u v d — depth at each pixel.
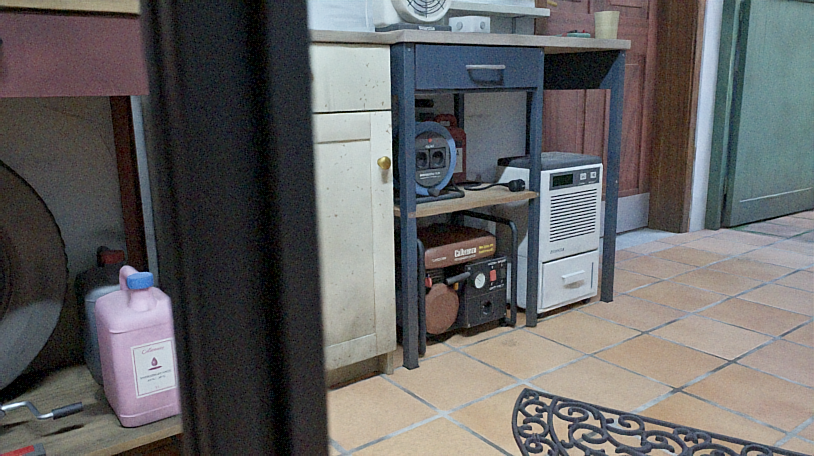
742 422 1.387
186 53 0.168
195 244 0.179
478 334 1.905
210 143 0.176
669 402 1.480
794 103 3.351
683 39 2.967
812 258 2.654
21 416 1.278
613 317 2.024
